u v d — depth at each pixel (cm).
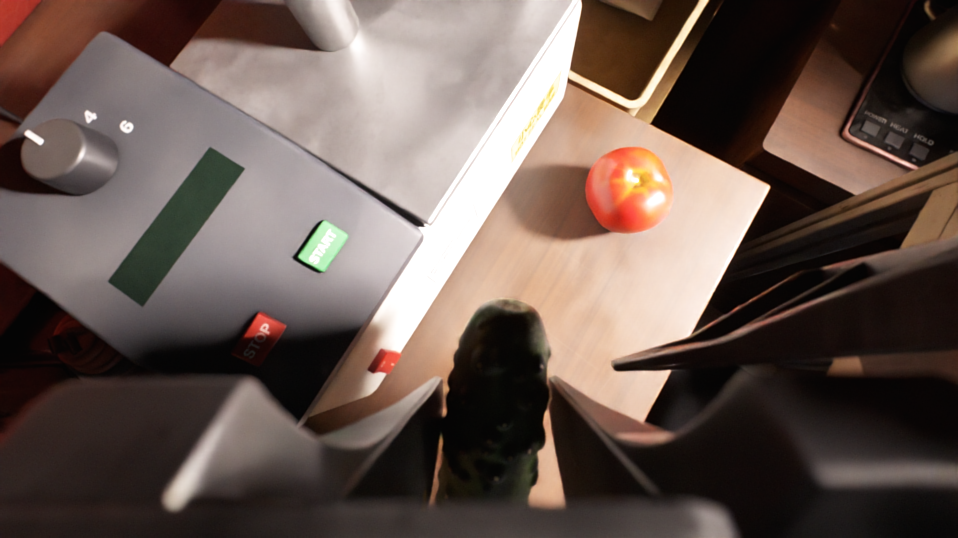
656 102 68.7
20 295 36.0
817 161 53.0
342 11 22.9
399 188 22.8
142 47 41.0
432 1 25.0
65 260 19.2
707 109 116.4
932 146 51.6
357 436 8.1
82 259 19.2
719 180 34.9
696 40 70.3
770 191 61.9
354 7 25.2
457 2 24.8
